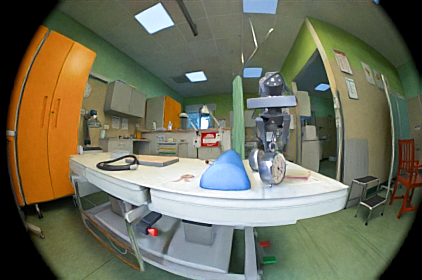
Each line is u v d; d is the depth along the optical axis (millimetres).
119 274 283
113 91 1703
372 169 839
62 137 644
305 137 2459
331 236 556
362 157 872
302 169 505
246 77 3663
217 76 3687
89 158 621
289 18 1222
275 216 249
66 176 658
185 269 391
